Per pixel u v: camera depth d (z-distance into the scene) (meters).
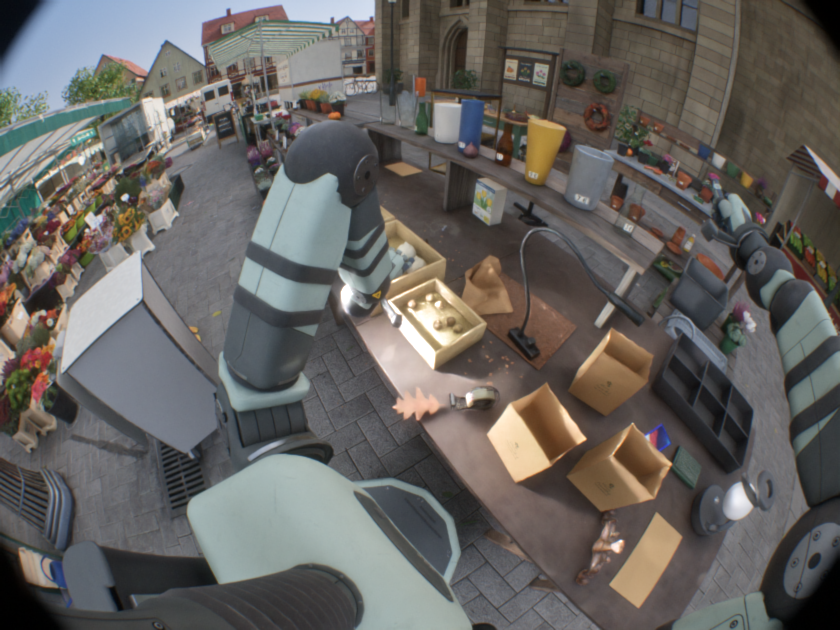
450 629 0.115
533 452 0.364
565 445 0.397
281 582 0.084
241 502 0.165
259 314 0.220
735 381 1.269
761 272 0.140
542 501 0.412
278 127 2.578
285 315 0.222
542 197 0.708
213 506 0.156
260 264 0.219
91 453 0.773
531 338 0.618
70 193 2.163
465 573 0.781
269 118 3.183
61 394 0.776
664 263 2.084
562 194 0.741
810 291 0.072
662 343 0.658
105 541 0.436
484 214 1.031
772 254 0.127
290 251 0.213
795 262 1.672
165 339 0.710
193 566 0.121
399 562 0.167
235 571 0.120
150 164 2.301
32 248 1.104
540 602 0.646
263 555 0.137
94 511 0.526
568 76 2.063
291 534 0.155
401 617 0.118
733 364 0.830
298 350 0.261
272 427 0.256
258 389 0.236
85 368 0.444
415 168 1.420
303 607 0.069
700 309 0.959
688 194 1.533
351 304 0.473
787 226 1.864
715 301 0.862
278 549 0.144
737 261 0.201
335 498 0.195
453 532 0.744
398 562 0.166
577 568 0.307
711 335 0.966
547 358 0.631
